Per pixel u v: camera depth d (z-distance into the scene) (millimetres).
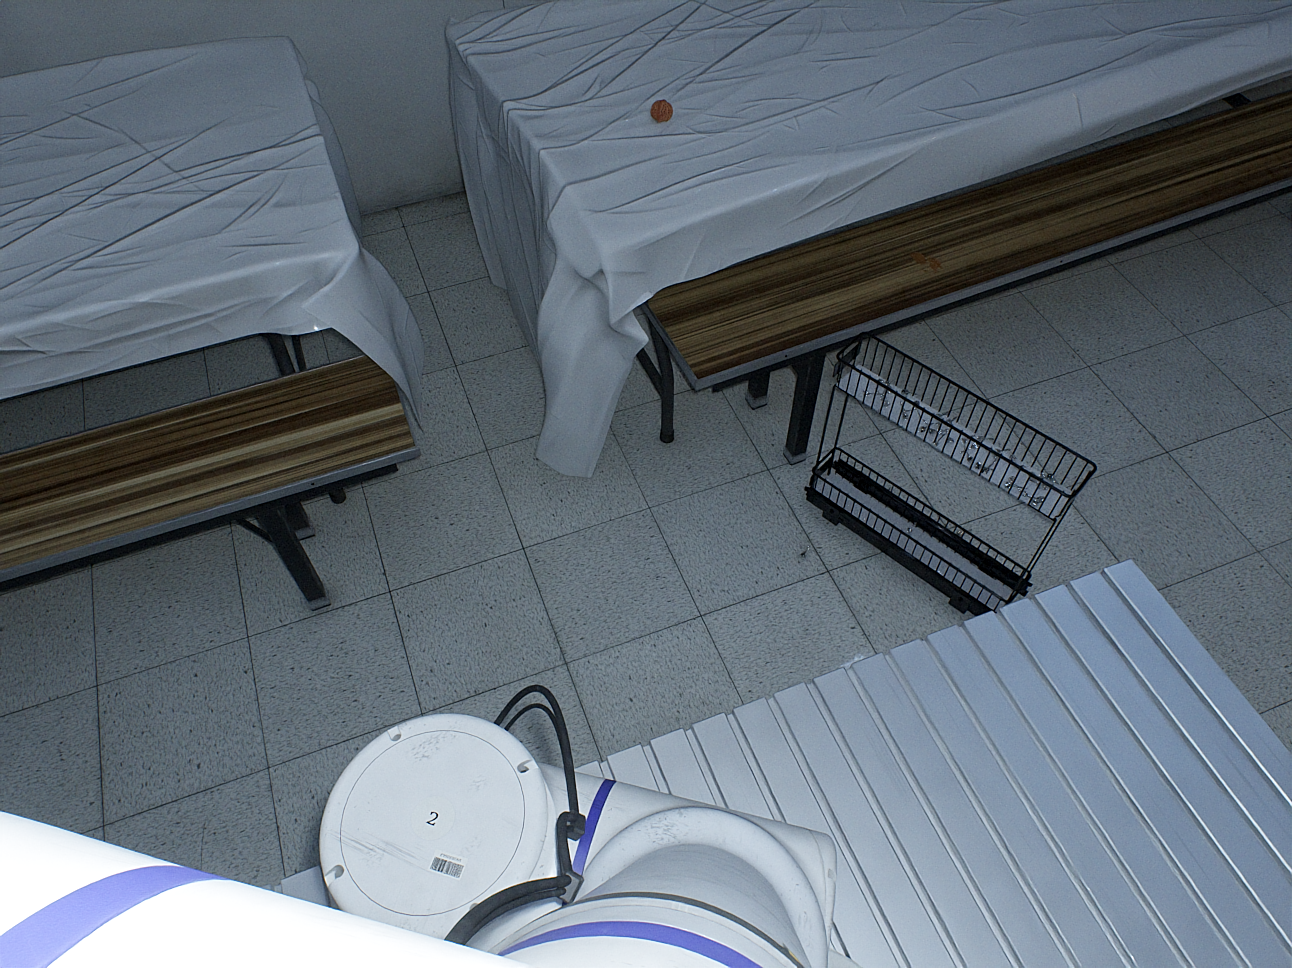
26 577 1661
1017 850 922
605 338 1882
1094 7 2088
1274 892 897
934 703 1013
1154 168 2239
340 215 1665
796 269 2041
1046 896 897
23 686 1959
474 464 2292
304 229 1661
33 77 1943
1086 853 920
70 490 1708
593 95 1901
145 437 1780
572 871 572
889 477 2257
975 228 2116
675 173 1741
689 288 2009
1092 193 2186
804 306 1972
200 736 1892
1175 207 2152
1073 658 1056
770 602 2059
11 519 1672
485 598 2072
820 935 555
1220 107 3153
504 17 2065
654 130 1829
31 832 139
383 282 1792
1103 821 938
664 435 2304
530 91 1908
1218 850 925
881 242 2091
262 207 1698
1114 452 2294
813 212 1800
